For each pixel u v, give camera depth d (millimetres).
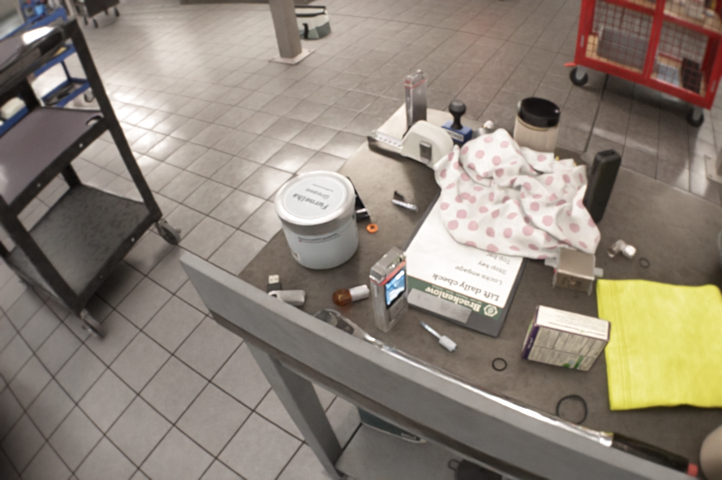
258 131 2418
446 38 3066
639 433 414
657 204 642
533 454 377
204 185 2150
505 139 689
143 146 2491
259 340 561
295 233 575
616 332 500
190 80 3033
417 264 607
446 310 553
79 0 4678
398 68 2768
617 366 469
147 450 1281
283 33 2869
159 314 1651
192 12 4369
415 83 741
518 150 679
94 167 2427
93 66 1271
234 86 2847
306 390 774
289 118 2472
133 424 1345
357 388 488
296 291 588
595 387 463
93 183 2313
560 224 611
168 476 1221
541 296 556
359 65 2846
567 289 557
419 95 766
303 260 614
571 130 2186
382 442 1108
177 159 2339
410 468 1053
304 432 916
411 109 771
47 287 1541
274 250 654
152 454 1272
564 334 442
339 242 591
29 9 8553
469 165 698
